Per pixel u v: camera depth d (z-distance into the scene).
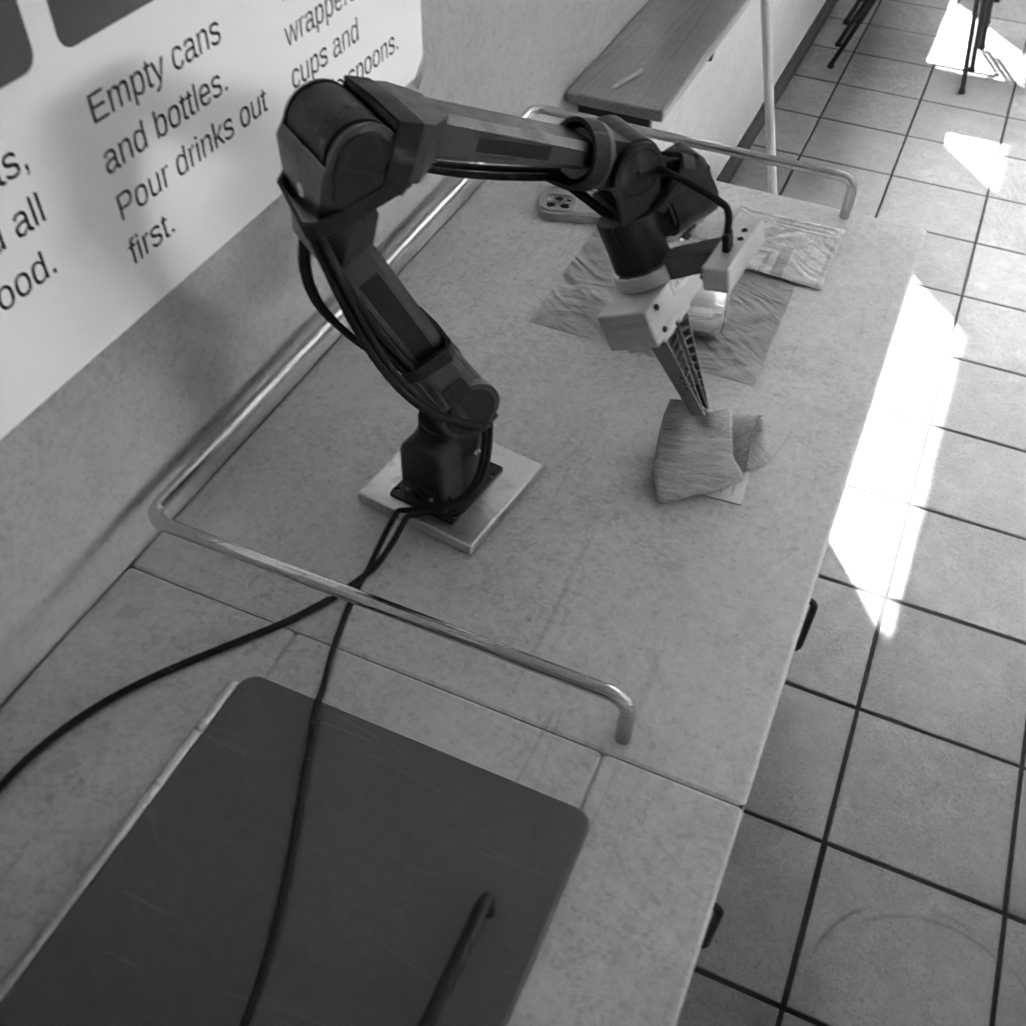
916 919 1.769
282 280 1.099
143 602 0.976
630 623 0.970
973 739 2.011
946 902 1.790
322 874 0.789
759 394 1.198
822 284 1.341
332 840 0.808
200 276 0.966
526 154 0.825
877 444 2.581
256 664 0.931
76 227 0.798
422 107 0.762
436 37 1.243
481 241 1.406
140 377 0.932
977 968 1.715
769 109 2.569
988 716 2.048
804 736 2.010
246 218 1.000
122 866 0.791
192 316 0.974
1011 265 3.134
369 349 0.812
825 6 4.259
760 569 1.017
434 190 1.375
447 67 1.295
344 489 1.082
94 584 0.967
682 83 1.744
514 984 0.737
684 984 0.749
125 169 0.827
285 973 0.739
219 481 1.087
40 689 0.909
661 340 0.970
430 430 0.994
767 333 1.276
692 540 1.042
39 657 0.927
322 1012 0.722
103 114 0.786
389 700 0.908
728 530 1.052
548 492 1.084
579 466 1.112
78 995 0.727
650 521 1.059
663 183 0.928
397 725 0.891
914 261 1.392
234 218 0.982
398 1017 0.721
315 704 0.885
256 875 0.788
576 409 1.174
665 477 1.066
